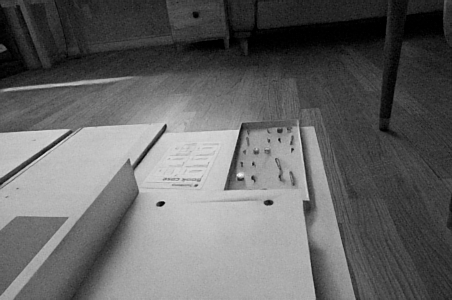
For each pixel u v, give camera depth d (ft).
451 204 1.435
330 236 1.539
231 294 1.073
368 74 3.958
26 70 7.792
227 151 2.493
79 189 2.138
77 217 1.208
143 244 1.349
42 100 4.827
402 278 1.290
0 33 7.410
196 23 6.749
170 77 5.133
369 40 5.970
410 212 1.633
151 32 8.914
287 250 1.221
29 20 7.284
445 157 2.056
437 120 2.558
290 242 1.257
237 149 2.485
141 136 2.853
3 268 1.538
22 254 1.614
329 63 4.706
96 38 9.249
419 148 2.198
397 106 2.921
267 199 1.531
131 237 1.399
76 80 5.916
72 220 1.194
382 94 2.380
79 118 3.769
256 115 3.142
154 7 8.575
